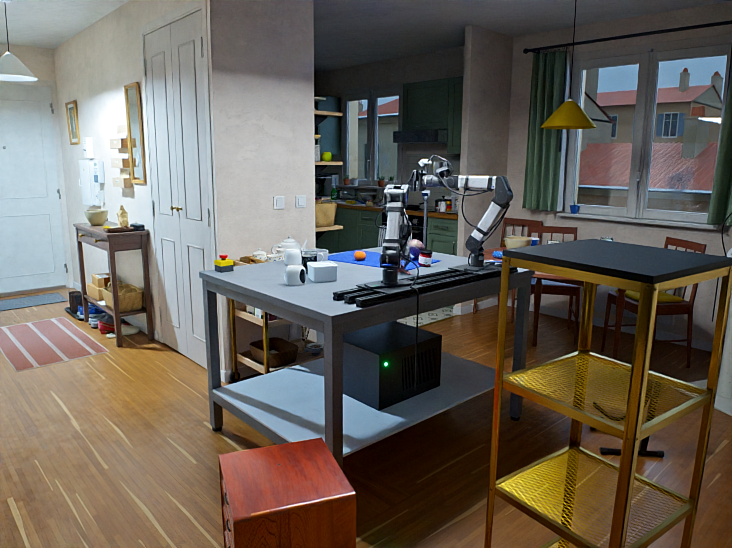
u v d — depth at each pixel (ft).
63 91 17.466
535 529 6.690
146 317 13.631
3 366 11.800
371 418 7.971
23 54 17.240
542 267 4.288
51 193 18.424
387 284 7.133
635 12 13.115
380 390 8.166
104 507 7.014
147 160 12.762
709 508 7.050
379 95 20.438
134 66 12.724
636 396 3.729
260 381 9.278
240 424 9.376
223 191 10.537
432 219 16.808
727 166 12.024
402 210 7.316
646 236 14.006
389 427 7.702
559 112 10.908
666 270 3.741
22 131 17.545
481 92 15.442
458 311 16.343
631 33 13.601
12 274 17.977
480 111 15.538
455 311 16.429
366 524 6.786
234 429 9.196
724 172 12.006
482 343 13.739
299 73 11.287
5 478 7.585
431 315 16.234
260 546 4.755
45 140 18.048
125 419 9.476
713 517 6.862
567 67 14.561
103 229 12.923
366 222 19.056
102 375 11.418
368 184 21.448
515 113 16.371
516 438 8.966
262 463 5.511
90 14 13.668
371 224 18.879
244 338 11.359
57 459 8.131
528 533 6.617
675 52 12.875
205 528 6.659
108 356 12.543
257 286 7.655
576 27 14.631
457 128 16.701
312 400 8.559
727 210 12.341
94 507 7.007
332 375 6.417
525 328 9.271
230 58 10.208
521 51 15.946
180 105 11.113
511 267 8.698
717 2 12.030
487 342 13.818
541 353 13.029
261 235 11.265
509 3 12.679
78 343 13.361
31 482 7.513
